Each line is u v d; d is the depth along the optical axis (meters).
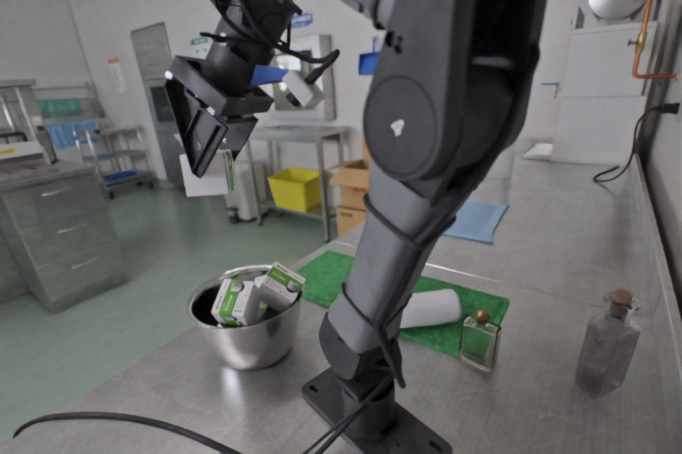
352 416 0.365
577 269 0.707
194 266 2.653
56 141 4.487
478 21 0.209
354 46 2.546
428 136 0.180
